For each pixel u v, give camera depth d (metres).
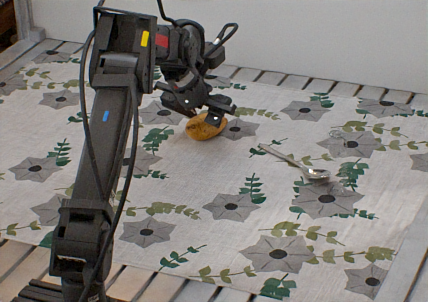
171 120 2.179
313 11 2.267
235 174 1.983
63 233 1.554
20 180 1.988
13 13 4.075
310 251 1.759
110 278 1.713
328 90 2.283
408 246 1.765
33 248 1.805
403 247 1.763
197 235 1.810
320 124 2.144
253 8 2.319
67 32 2.540
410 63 2.233
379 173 1.971
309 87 2.295
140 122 2.175
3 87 2.338
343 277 1.694
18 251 1.787
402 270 1.708
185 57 1.872
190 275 1.711
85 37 2.526
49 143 2.109
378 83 2.283
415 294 1.652
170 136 2.119
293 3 2.276
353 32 2.252
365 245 1.770
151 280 1.721
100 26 1.648
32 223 1.858
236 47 2.379
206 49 2.019
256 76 2.352
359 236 1.793
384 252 1.751
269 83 2.318
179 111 2.063
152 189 1.945
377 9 2.208
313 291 1.665
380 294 1.655
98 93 1.613
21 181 1.984
